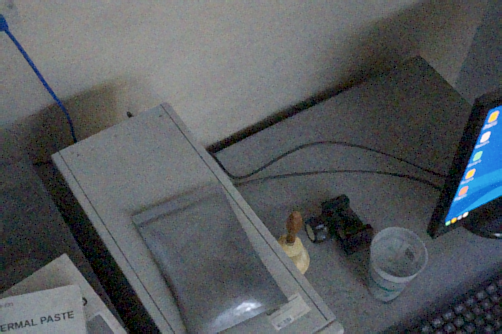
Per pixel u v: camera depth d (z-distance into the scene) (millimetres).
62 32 1002
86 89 1119
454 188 1135
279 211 1329
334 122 1460
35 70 884
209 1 1133
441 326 1190
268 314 811
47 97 1081
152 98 1232
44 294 735
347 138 1437
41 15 957
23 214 869
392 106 1494
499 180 1211
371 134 1447
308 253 1281
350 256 1281
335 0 1327
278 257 855
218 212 862
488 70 1791
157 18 1094
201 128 1387
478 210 1262
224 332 796
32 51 995
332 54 1461
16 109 1060
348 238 1228
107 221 871
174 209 877
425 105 1501
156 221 859
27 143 1130
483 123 1020
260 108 1456
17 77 1014
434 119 1480
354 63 1539
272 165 1389
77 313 725
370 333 1197
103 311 760
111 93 1161
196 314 789
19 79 1019
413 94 1517
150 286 824
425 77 1549
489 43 1745
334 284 1247
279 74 1404
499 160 1149
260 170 1372
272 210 1329
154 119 967
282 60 1374
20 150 1132
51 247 845
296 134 1436
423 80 1543
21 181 897
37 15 953
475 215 1267
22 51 865
